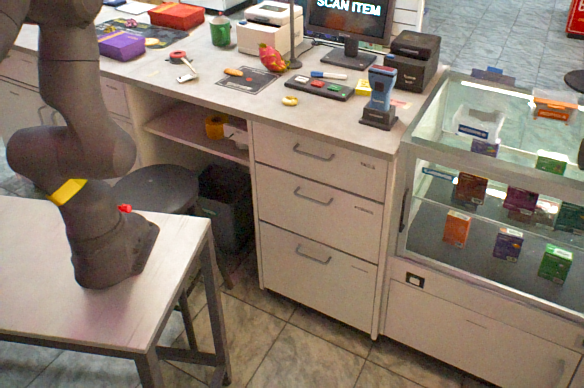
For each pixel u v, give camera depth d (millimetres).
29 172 944
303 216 1587
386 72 1322
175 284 1101
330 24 1721
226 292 1970
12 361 1697
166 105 1916
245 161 1642
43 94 918
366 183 1397
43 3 812
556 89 3633
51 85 909
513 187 1360
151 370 1001
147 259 1161
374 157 1341
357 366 1708
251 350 1752
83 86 930
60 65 905
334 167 1426
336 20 1707
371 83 1359
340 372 1687
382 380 1666
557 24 4912
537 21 4980
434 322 1559
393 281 1560
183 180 1635
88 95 939
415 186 1492
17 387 1619
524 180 1185
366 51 1885
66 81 912
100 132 938
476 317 1465
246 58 1803
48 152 928
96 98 955
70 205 986
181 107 1949
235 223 2064
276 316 1877
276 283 1829
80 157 926
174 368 1687
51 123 2056
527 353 1436
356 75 1695
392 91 1594
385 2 1613
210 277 1363
